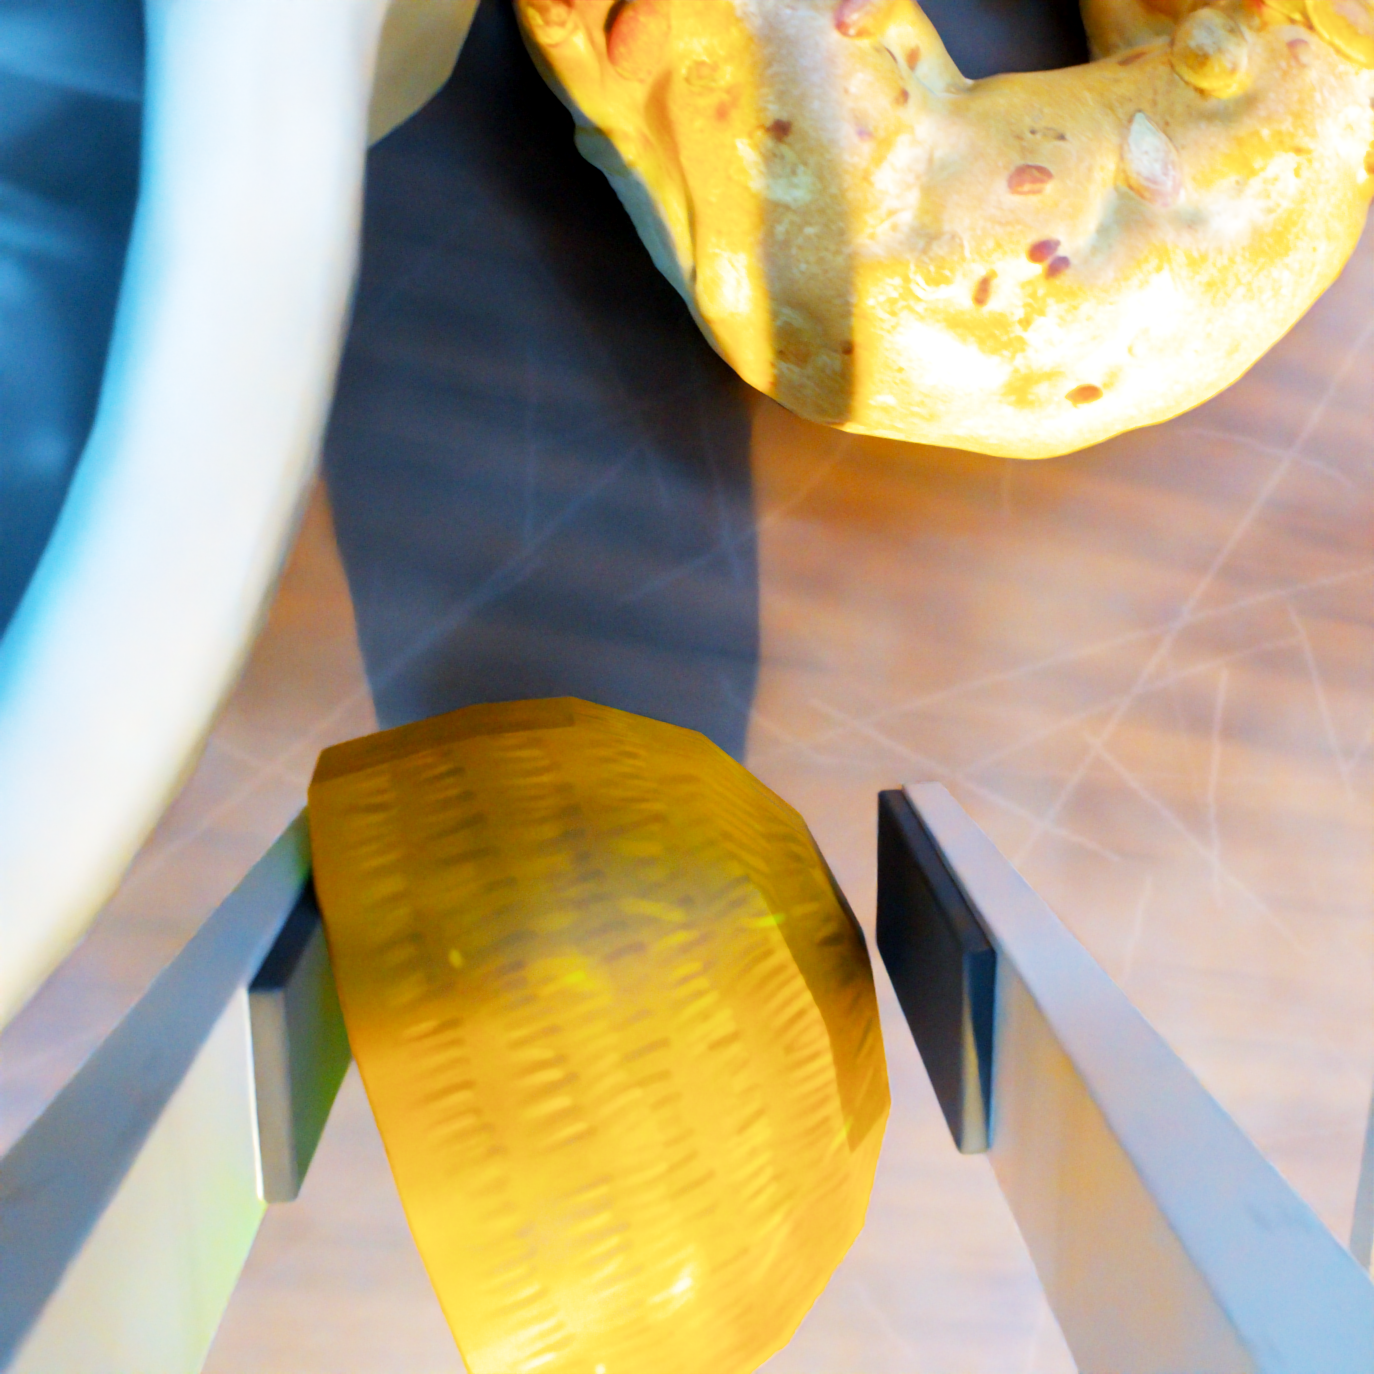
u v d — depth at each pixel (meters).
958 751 0.151
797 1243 0.099
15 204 0.120
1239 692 0.157
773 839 0.106
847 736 0.148
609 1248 0.090
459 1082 0.088
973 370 0.126
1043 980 0.083
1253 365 0.158
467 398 0.140
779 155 0.119
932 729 0.150
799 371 0.130
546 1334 0.090
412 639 0.139
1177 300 0.128
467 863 0.094
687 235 0.129
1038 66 0.152
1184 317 0.129
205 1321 0.073
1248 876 0.158
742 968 0.097
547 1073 0.089
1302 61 0.128
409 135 0.139
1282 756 0.159
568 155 0.142
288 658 0.137
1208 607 0.157
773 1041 0.097
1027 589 0.152
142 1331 0.064
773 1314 0.099
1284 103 0.128
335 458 0.138
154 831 0.135
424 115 0.139
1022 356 0.127
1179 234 0.127
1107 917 0.154
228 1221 0.078
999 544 0.152
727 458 0.146
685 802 0.102
